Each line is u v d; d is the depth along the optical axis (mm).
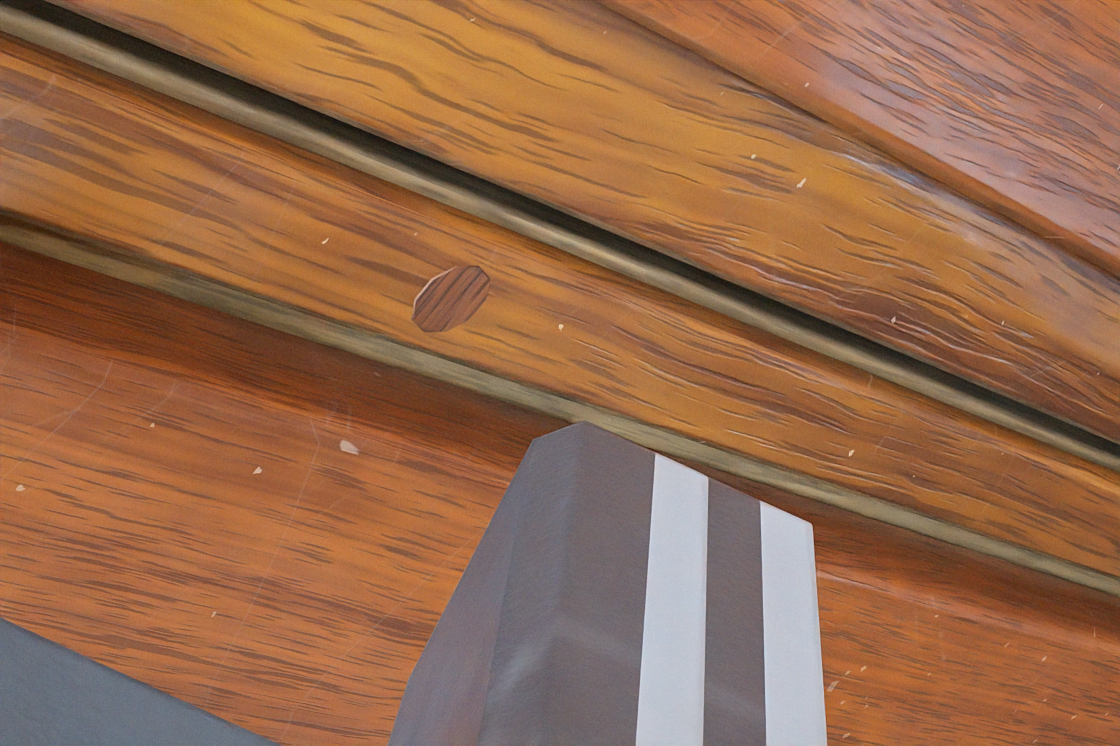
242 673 320
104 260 286
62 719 74
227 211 281
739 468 377
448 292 308
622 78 299
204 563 302
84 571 292
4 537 281
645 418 347
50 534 284
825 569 377
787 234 335
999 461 402
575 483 132
